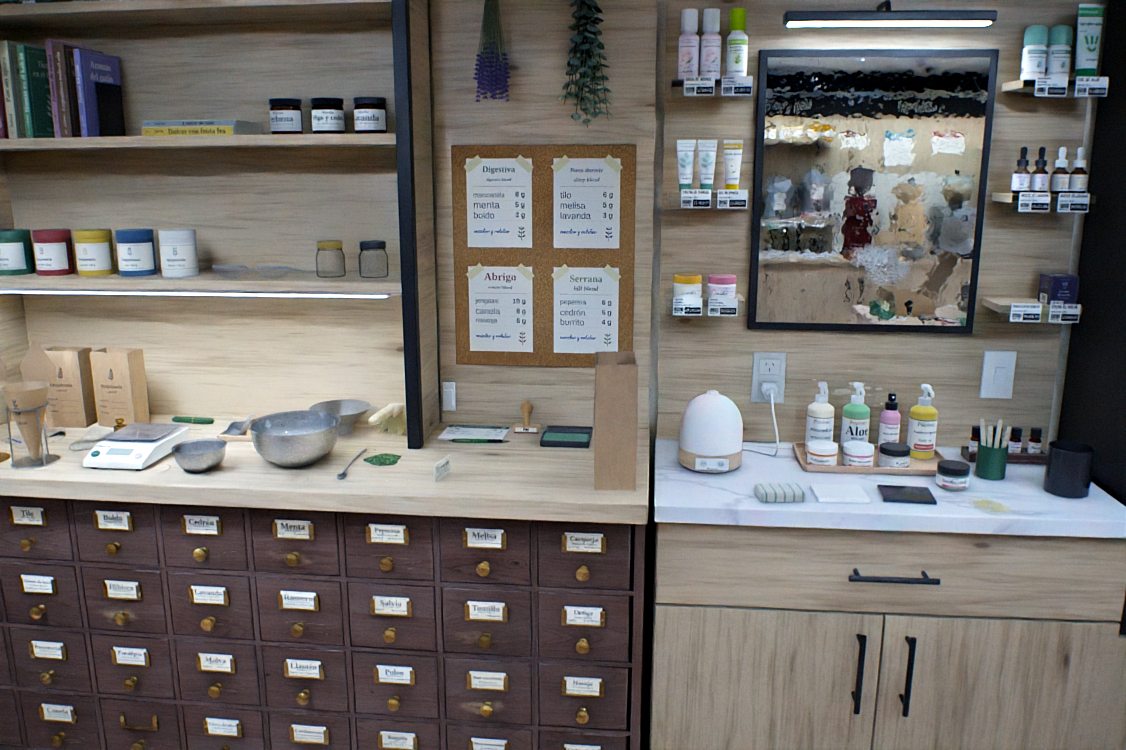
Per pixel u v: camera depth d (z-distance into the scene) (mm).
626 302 2064
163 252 2007
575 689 1802
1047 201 1816
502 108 2006
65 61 1905
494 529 1746
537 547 1750
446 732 1865
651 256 2043
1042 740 1757
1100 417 1836
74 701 1944
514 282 2080
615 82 1968
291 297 2155
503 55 1914
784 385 2071
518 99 1998
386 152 2054
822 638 1757
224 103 2068
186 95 2074
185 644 1880
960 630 1724
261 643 1859
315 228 2111
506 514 1694
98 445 1883
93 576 1867
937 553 1695
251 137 1876
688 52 1844
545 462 1898
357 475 1817
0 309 2150
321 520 1782
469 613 1787
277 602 1833
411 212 1869
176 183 2123
